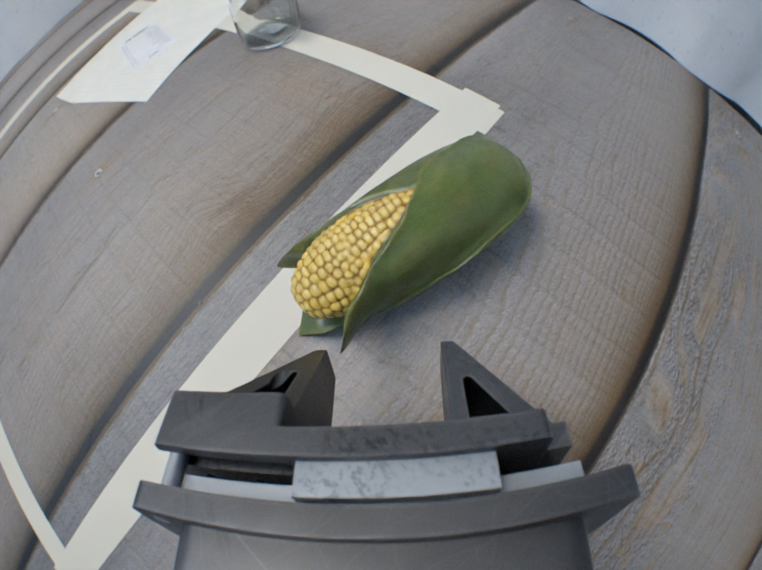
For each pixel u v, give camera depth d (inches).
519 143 9.66
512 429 2.63
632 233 8.47
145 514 2.39
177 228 9.40
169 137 10.82
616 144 9.57
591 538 5.93
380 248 6.37
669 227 8.46
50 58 17.10
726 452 6.00
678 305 7.65
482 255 8.51
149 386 7.85
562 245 8.47
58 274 9.28
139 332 8.38
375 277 6.34
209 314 8.43
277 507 2.32
